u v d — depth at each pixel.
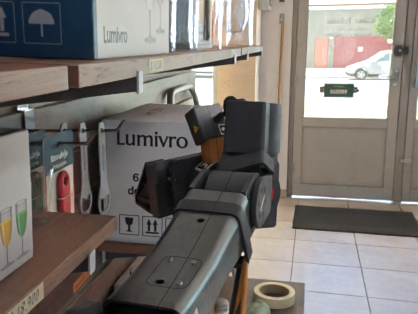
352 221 4.291
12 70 0.348
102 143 0.873
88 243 0.607
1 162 0.494
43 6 0.526
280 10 4.641
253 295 1.501
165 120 1.101
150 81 1.541
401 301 3.023
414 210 4.606
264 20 4.679
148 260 0.441
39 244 0.593
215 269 0.436
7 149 0.502
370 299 3.037
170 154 1.087
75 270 0.610
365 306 2.957
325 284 3.206
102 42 0.545
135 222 1.128
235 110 0.607
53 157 0.748
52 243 0.596
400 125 4.685
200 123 0.667
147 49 0.693
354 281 3.253
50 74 0.395
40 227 0.645
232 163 0.601
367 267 3.452
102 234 0.647
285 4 4.616
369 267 3.453
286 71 4.723
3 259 0.507
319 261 3.532
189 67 1.284
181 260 0.438
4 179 0.500
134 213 1.125
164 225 1.117
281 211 4.544
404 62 4.589
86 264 0.606
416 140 4.700
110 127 1.100
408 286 3.204
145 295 0.393
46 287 0.517
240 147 0.606
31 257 0.556
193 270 0.424
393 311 2.913
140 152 1.098
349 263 3.508
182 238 0.467
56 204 0.763
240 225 0.494
